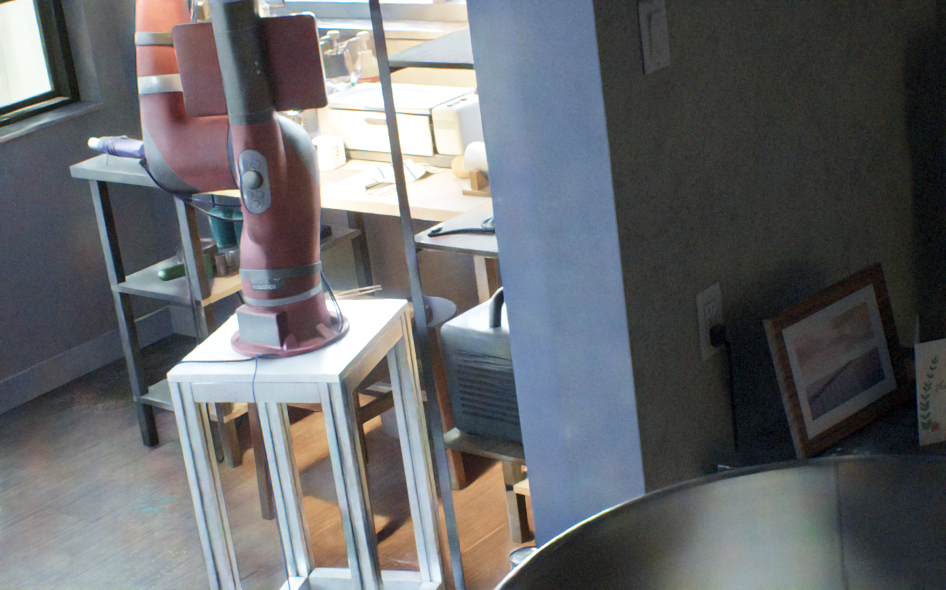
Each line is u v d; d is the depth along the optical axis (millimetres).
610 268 2740
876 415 2961
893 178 3393
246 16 2911
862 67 3246
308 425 4542
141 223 5205
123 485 4332
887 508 1920
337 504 4084
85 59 5021
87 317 5092
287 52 2961
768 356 3103
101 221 4344
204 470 3079
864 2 3224
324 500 4113
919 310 3548
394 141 3025
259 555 3890
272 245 3015
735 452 2918
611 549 1872
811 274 3187
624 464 2860
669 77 2765
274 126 2987
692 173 2847
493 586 3630
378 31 2962
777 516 1935
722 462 2889
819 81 3129
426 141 3834
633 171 2720
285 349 3036
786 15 3016
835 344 2915
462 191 3633
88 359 5097
